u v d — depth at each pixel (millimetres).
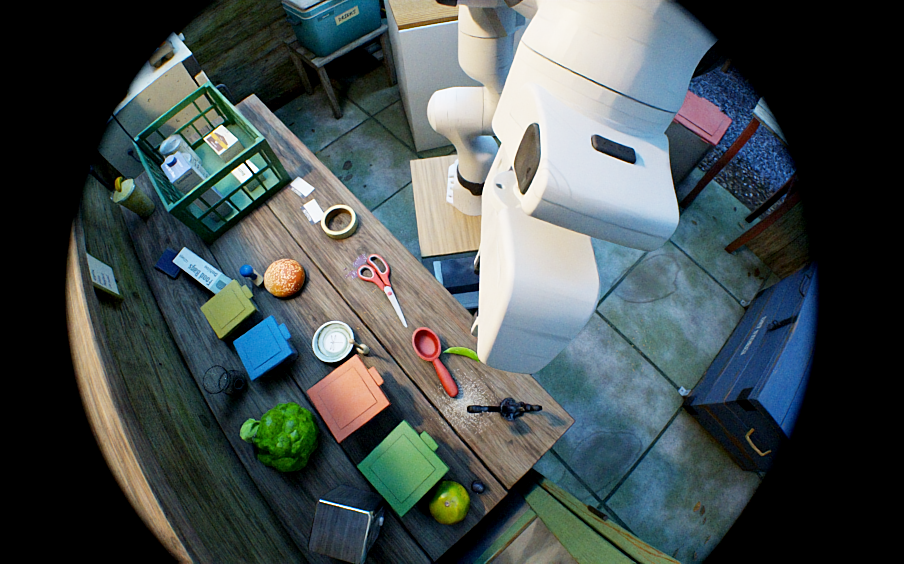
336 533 513
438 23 1356
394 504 562
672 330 1591
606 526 382
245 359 689
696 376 1504
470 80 1663
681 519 1283
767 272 1677
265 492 652
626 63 118
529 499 659
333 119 2204
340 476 661
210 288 772
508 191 210
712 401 1222
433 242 1015
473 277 1468
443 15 1346
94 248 725
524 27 1438
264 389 731
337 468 667
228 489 612
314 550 503
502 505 785
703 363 1524
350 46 1845
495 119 175
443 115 720
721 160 1469
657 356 1550
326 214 861
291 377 742
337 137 2139
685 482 1339
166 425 590
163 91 940
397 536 617
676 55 114
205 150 999
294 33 1984
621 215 120
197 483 553
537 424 682
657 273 1703
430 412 701
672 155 1685
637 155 132
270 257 852
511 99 157
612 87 124
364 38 1868
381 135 2125
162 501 213
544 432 676
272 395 725
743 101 2205
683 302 1640
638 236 127
